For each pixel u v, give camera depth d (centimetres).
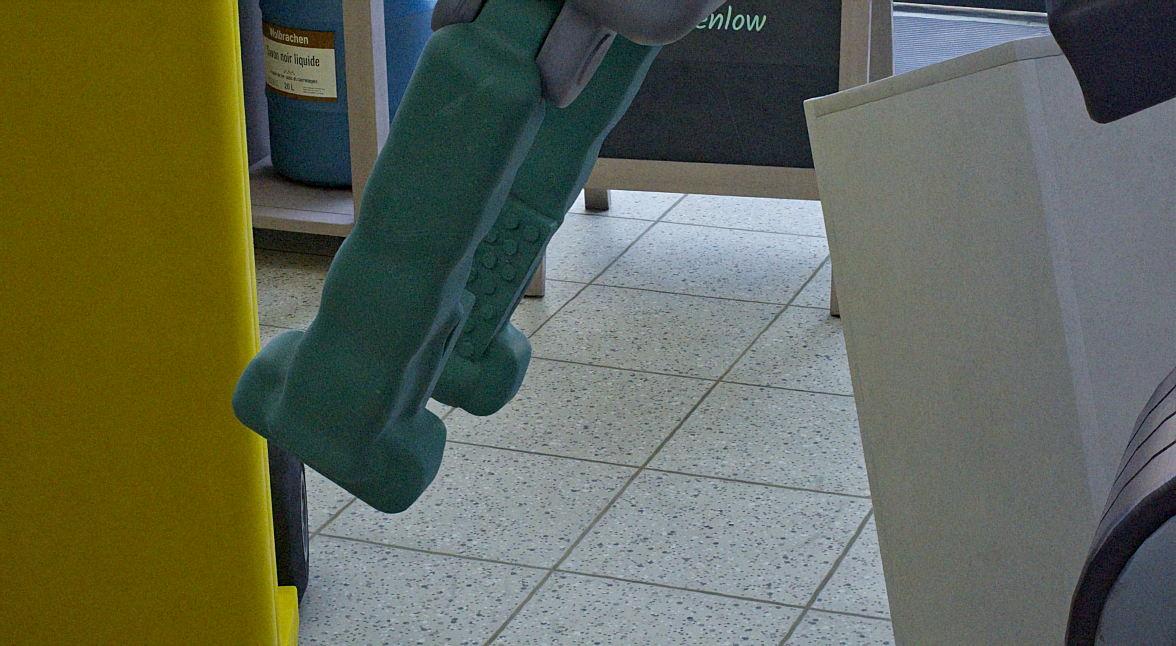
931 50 499.0
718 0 38.8
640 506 308.2
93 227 221.8
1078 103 184.3
